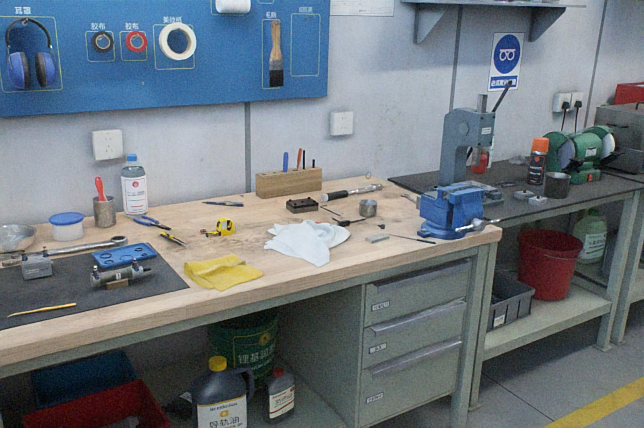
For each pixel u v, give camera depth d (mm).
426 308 1970
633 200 2608
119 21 1848
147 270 1546
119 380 2144
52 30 1758
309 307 2079
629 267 2788
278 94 2209
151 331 1437
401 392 2015
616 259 2716
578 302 2750
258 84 2155
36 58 1708
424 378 2059
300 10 2160
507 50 2813
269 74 2167
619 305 2860
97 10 1807
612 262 2735
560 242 2875
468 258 2001
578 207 2412
